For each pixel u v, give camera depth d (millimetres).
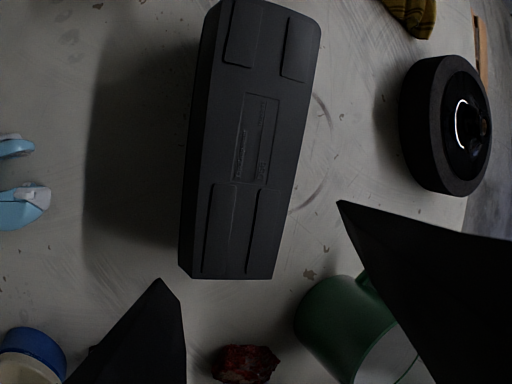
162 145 204
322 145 248
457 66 247
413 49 273
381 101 265
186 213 165
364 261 66
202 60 156
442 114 241
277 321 262
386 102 267
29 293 182
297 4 220
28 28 152
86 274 197
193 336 235
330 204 260
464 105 248
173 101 201
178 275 222
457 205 340
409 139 266
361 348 185
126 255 206
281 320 263
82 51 172
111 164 193
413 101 254
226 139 152
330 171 255
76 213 189
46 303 188
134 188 202
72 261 192
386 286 57
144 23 184
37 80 164
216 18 143
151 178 205
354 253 280
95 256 198
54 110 172
